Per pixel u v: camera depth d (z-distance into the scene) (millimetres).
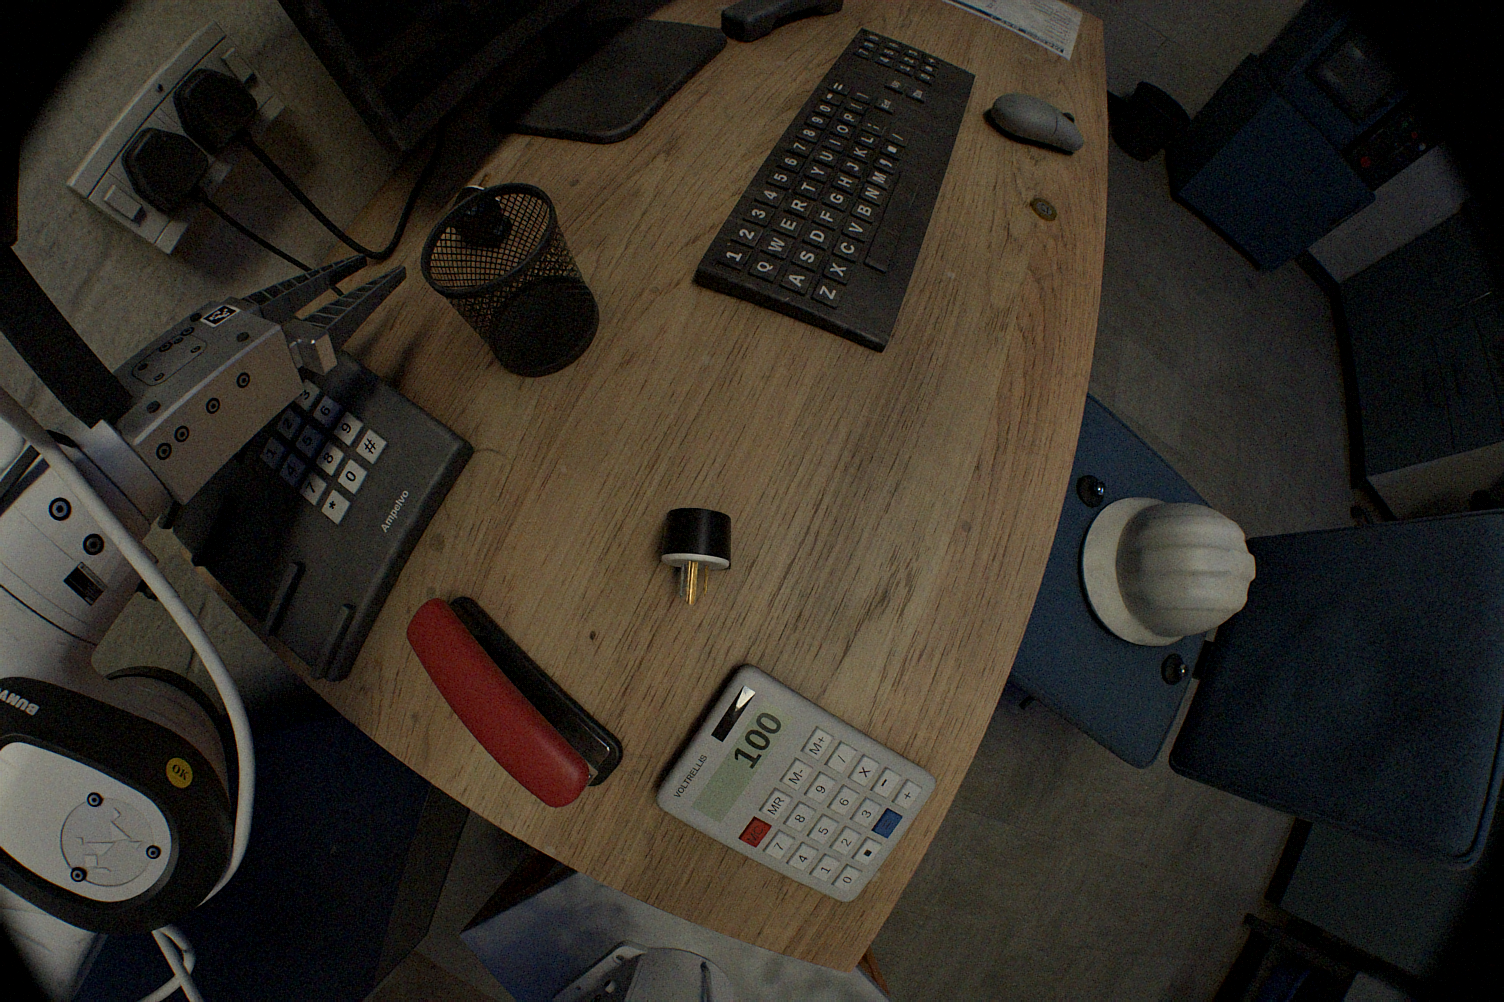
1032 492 279
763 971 399
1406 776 172
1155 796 921
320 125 229
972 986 863
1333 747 270
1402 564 250
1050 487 279
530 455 282
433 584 271
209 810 100
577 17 278
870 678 264
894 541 274
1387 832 168
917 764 257
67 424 75
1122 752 518
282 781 342
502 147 322
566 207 309
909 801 240
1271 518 1021
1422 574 221
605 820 253
